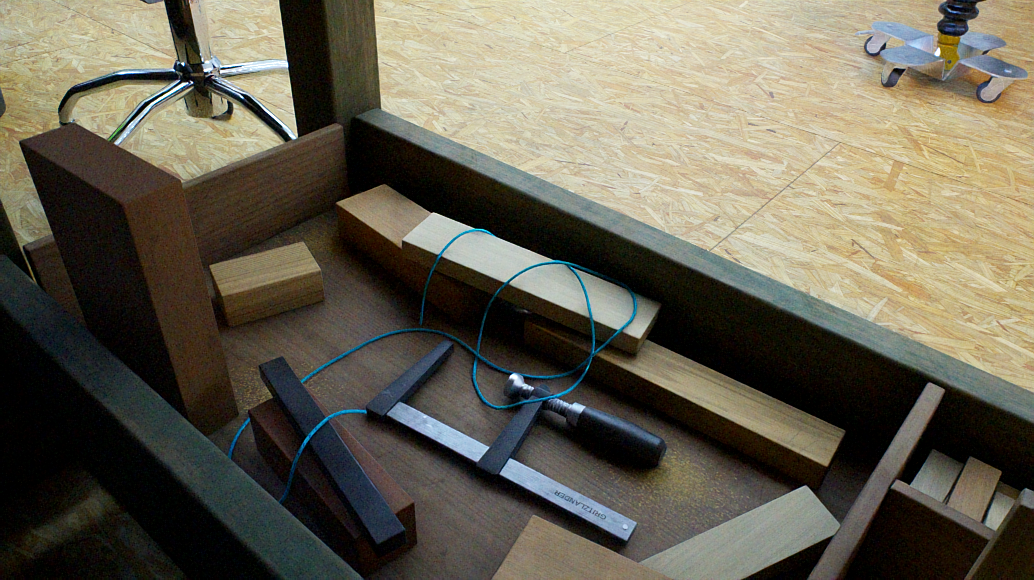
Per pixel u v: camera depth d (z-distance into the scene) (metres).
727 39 2.033
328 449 0.573
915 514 0.512
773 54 1.955
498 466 0.634
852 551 0.480
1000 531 0.382
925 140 1.580
